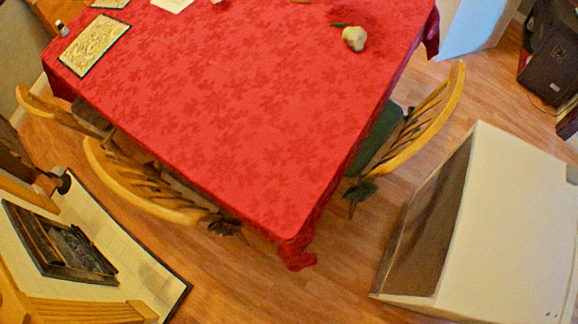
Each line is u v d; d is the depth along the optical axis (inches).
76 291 37.09
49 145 68.62
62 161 66.36
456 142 64.16
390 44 37.76
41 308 23.81
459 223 24.55
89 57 40.16
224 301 53.56
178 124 34.28
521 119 66.02
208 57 37.98
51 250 37.71
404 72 71.70
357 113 33.87
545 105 65.90
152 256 55.39
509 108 67.31
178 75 37.12
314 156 32.11
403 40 38.04
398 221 54.16
